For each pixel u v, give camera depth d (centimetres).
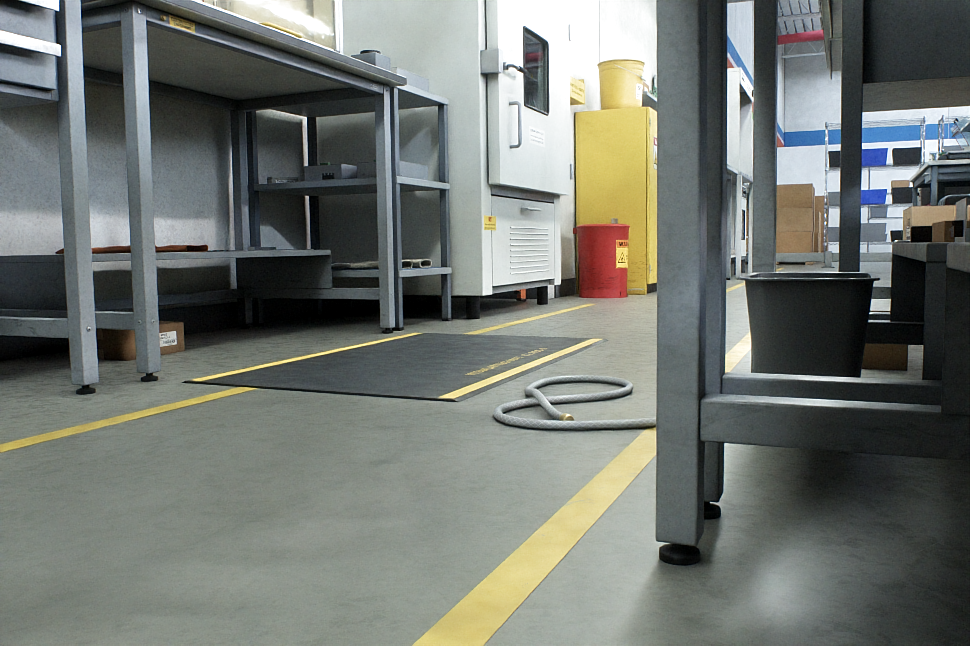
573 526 88.0
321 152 361.9
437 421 142.6
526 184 363.0
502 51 328.8
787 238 1131.9
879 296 259.4
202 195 304.3
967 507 91.4
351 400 163.4
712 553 79.6
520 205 372.7
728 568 75.8
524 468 111.6
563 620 65.9
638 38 653.0
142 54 184.9
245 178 312.8
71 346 173.2
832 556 78.1
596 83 546.8
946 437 67.0
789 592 70.2
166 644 62.3
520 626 64.9
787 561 77.2
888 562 76.2
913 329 142.4
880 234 1068.0
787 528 86.2
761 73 148.5
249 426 140.4
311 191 330.1
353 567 77.5
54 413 153.4
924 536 82.7
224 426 140.6
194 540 85.1
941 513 89.6
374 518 91.7
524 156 360.1
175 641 62.8
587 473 108.7
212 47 226.8
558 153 402.1
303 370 201.1
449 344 250.9
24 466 115.1
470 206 335.6
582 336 272.5
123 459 118.7
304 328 313.8
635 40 644.0
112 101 265.2
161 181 285.7
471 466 113.0
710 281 87.0
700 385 75.2
